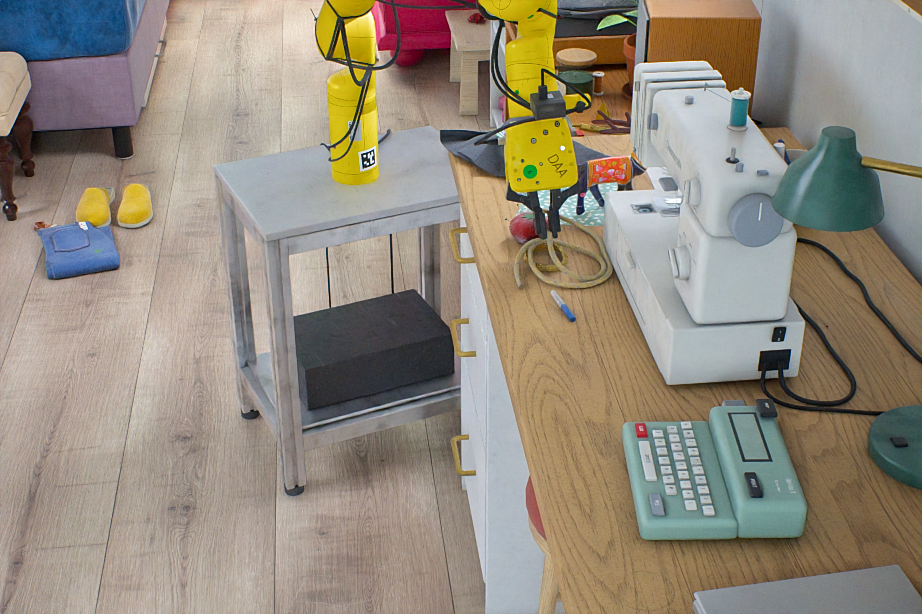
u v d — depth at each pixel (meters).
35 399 2.994
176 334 3.237
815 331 1.788
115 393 3.014
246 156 4.167
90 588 2.453
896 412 1.583
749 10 2.419
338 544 2.558
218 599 2.426
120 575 2.483
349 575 2.482
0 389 3.030
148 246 3.641
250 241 3.663
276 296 2.455
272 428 2.685
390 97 4.600
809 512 1.456
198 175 4.045
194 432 2.881
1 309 3.346
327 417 2.667
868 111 2.140
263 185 2.566
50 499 2.681
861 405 1.635
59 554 2.535
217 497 2.685
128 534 2.586
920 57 1.941
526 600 2.356
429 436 2.865
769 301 1.617
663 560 1.389
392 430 2.885
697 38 2.406
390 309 2.838
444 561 2.514
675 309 1.666
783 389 1.647
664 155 1.738
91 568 2.501
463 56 4.346
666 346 1.652
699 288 1.601
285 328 2.501
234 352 2.854
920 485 1.483
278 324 2.484
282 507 2.657
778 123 2.570
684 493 1.432
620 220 1.883
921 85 1.944
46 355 3.156
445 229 3.720
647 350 1.748
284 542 2.564
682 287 1.664
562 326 1.802
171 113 4.484
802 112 2.437
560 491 1.491
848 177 1.432
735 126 1.656
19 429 2.893
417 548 2.547
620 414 1.621
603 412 1.625
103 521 2.621
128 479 2.738
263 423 2.910
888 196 2.083
